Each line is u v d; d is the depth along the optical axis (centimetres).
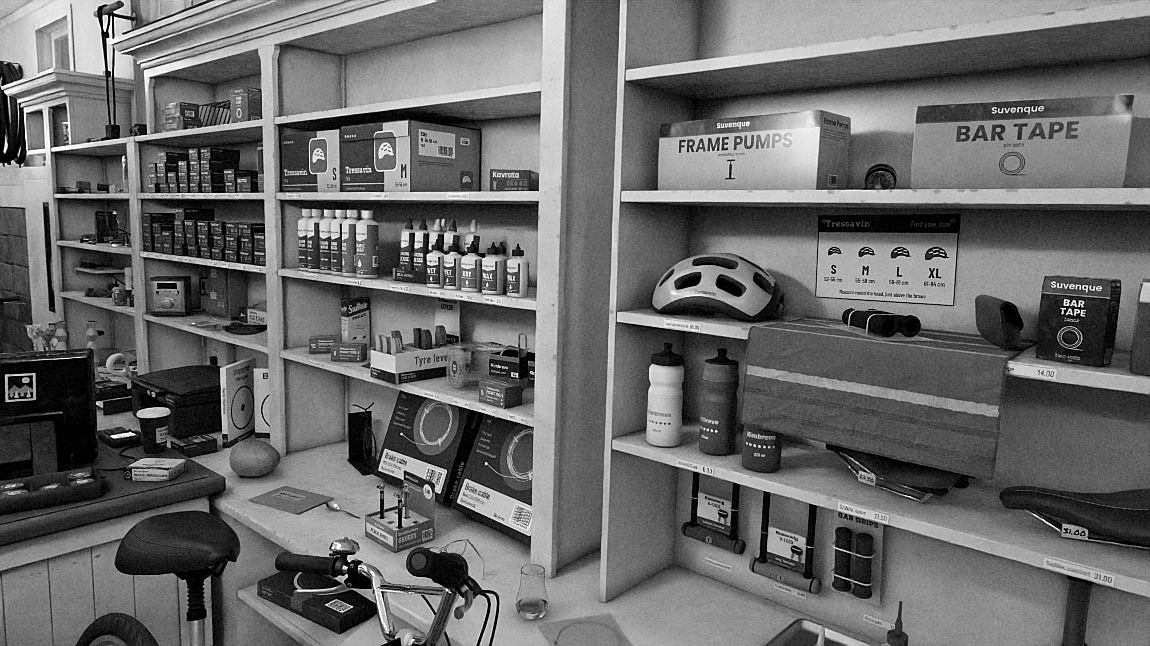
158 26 272.2
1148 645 123.8
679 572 180.9
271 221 248.1
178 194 295.4
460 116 211.0
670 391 154.1
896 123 143.2
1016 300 132.4
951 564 143.0
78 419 220.0
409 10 194.3
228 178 269.5
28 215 501.1
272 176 245.4
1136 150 119.7
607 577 164.8
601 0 170.7
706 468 145.4
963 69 131.2
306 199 233.8
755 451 141.0
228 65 284.1
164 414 235.6
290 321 257.0
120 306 353.5
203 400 278.2
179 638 217.2
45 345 358.4
